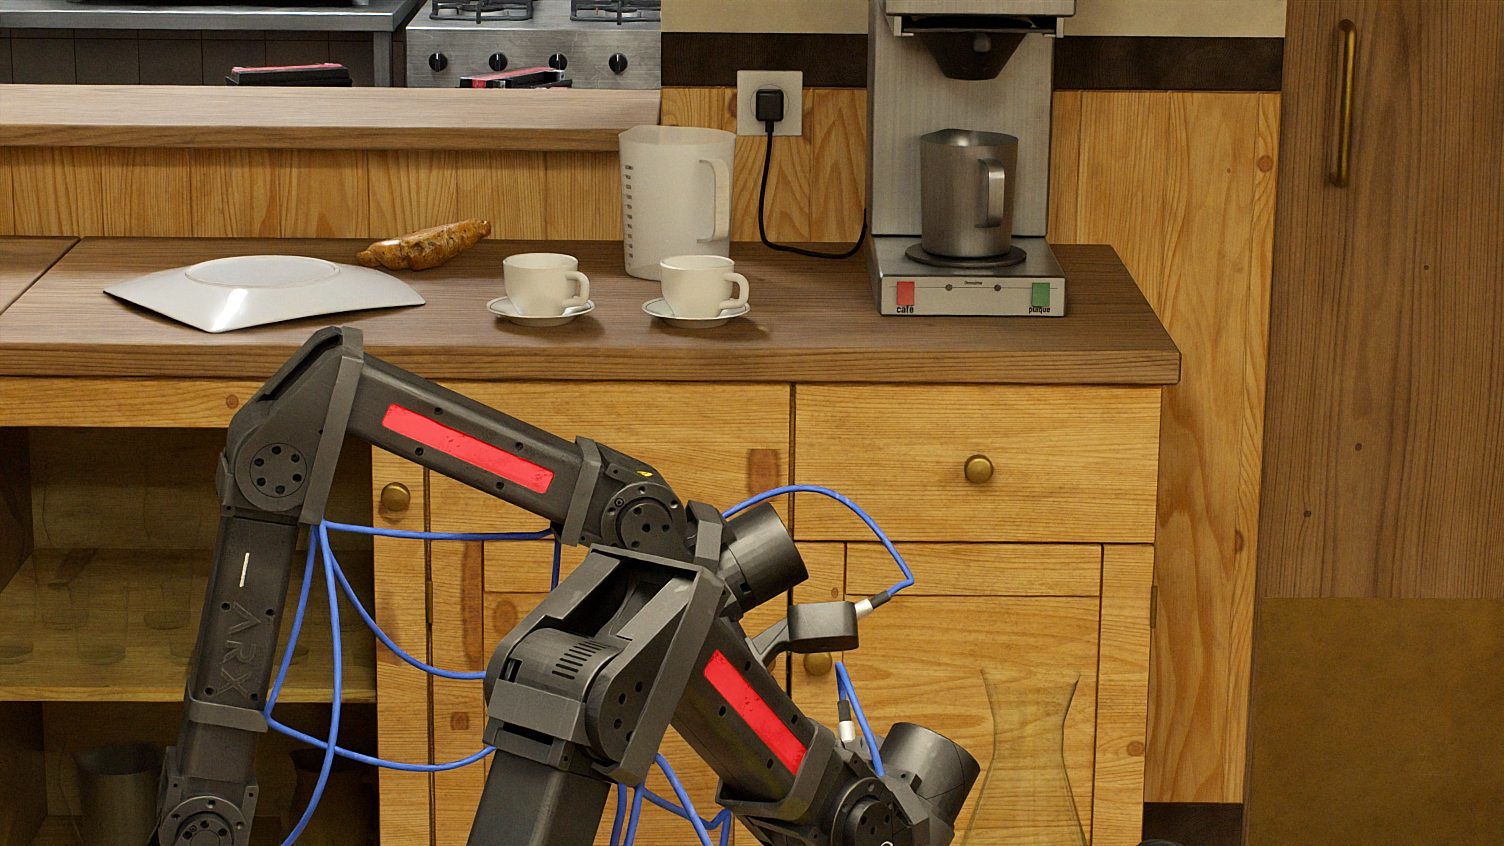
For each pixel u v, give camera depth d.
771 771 1.737
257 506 1.992
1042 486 3.419
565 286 3.453
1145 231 3.961
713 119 3.920
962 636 3.470
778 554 2.095
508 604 3.457
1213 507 4.056
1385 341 4.057
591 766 1.618
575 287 3.475
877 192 3.711
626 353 3.359
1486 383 4.073
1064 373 3.368
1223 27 3.896
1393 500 4.113
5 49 7.188
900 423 3.400
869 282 3.706
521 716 1.612
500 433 2.035
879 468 3.413
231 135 3.820
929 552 3.438
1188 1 3.887
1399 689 4.179
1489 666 4.172
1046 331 3.452
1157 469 3.416
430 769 2.097
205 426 3.395
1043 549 3.438
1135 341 3.407
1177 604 4.090
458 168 3.934
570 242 3.933
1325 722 4.191
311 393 1.982
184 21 6.474
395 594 3.445
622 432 3.400
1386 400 4.078
